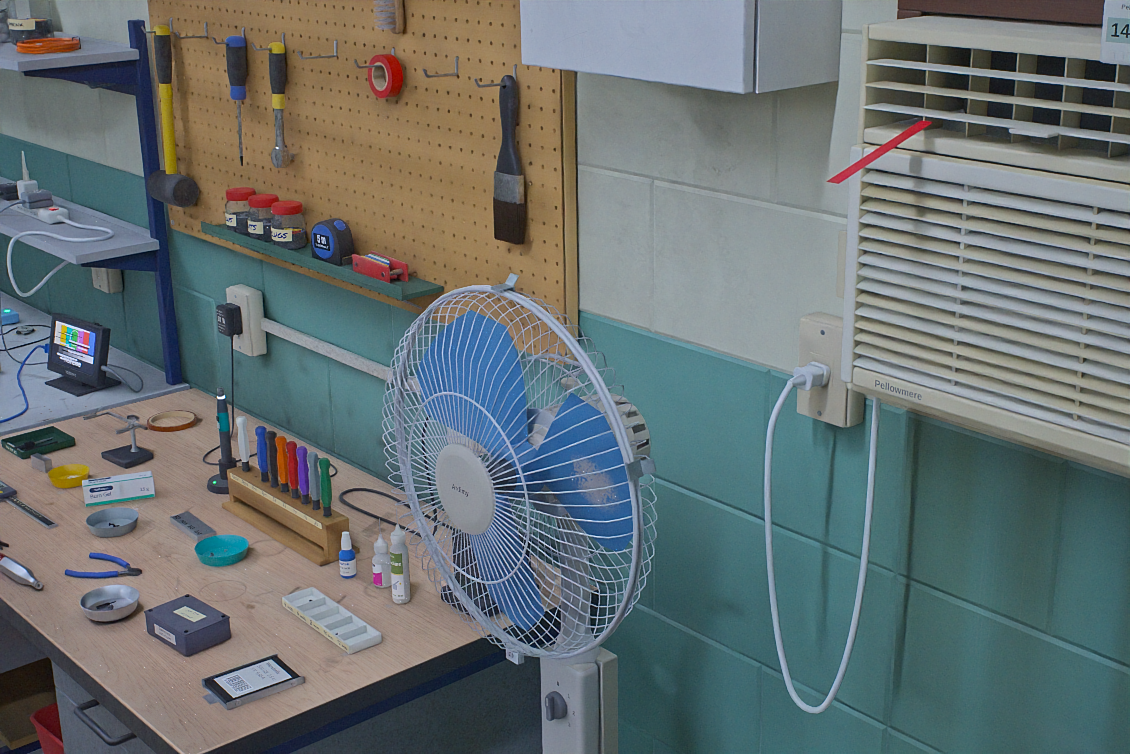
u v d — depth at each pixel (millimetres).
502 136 2028
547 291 2064
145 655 2005
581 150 1993
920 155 1435
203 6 2604
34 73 2720
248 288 2740
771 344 1812
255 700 1893
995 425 1435
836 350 1689
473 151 2119
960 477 1644
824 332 1696
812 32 1600
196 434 2777
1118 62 1264
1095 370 1345
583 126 1979
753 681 1972
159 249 2948
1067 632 1584
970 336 1442
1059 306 1354
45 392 3012
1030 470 1573
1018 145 1399
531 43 1788
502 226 2065
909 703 1775
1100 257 1328
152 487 2498
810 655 1881
